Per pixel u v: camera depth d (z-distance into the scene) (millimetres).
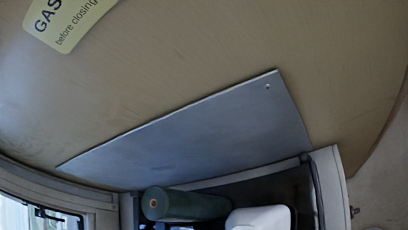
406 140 740
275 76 159
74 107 183
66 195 439
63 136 239
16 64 112
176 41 129
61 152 292
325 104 210
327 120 247
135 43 126
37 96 157
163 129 227
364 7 90
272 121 228
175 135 242
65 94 163
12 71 117
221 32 125
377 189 787
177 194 255
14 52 101
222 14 112
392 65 140
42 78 137
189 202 263
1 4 54
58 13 86
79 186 505
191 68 154
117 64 142
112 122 216
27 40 97
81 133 234
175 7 105
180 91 178
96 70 143
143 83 164
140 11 104
